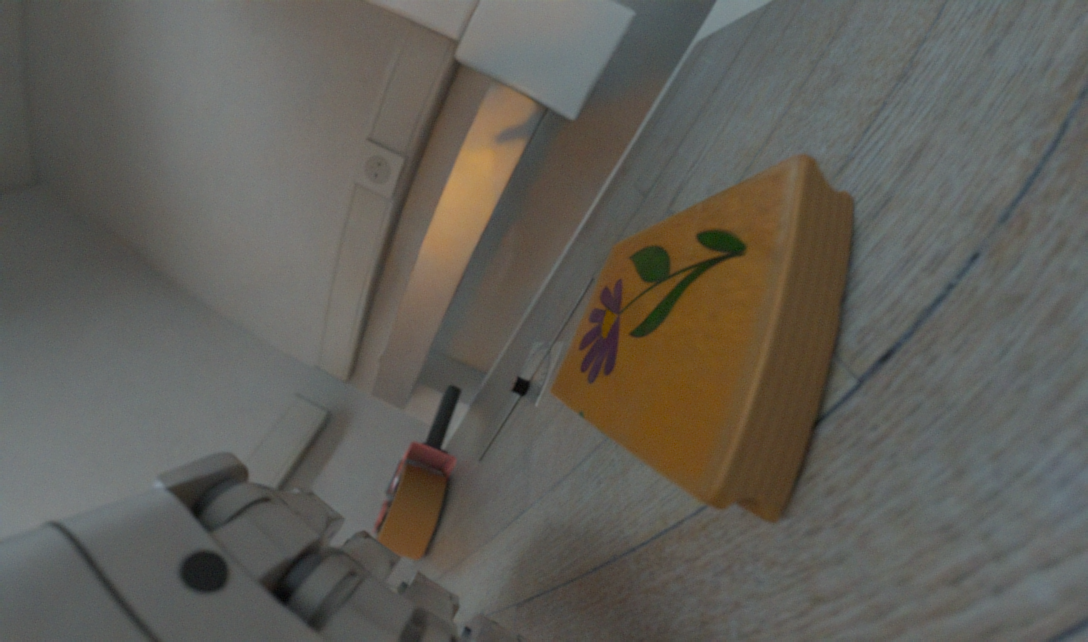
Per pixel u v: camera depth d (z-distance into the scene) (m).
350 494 0.665
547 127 0.558
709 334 0.063
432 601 0.059
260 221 0.668
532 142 0.571
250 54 0.499
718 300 0.065
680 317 0.075
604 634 0.070
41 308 0.462
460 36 0.322
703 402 0.056
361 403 0.870
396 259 0.693
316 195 0.635
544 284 0.412
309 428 0.691
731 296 0.062
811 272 0.053
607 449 0.120
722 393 0.053
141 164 0.606
